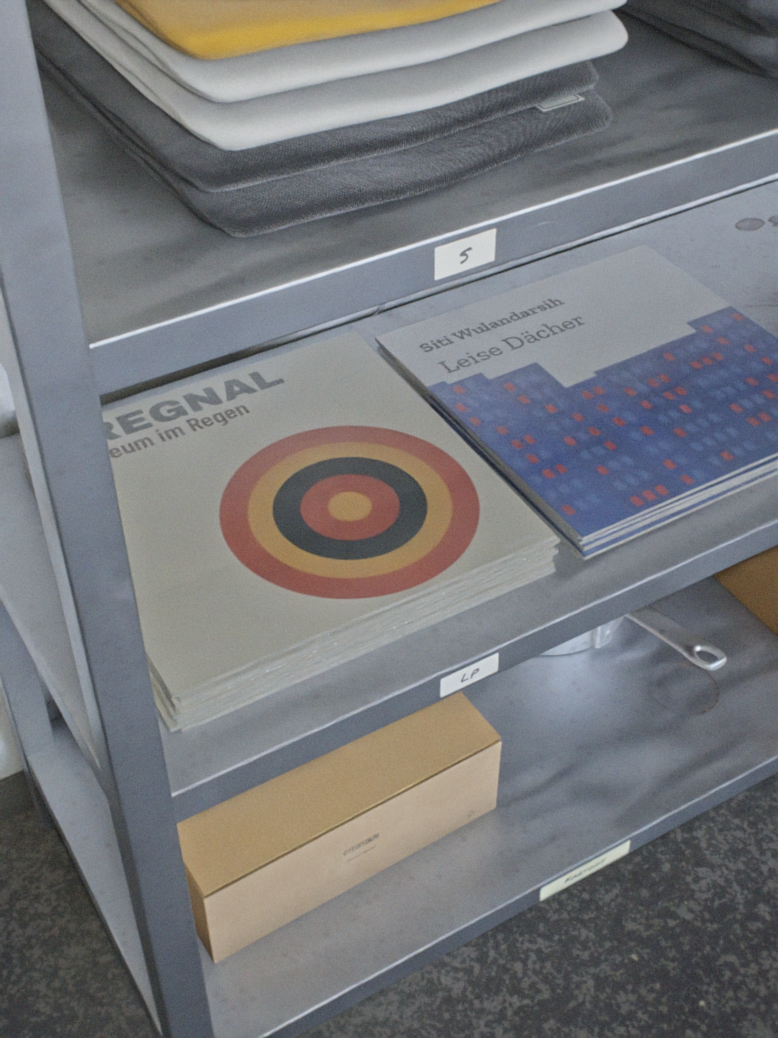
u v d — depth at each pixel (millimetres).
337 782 1212
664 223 1433
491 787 1297
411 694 963
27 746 1364
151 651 929
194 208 705
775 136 811
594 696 1431
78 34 805
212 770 903
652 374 1191
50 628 999
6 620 1249
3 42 537
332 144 706
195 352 680
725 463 1100
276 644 934
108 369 658
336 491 1053
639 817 1318
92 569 728
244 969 1199
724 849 1444
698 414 1149
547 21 713
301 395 1145
